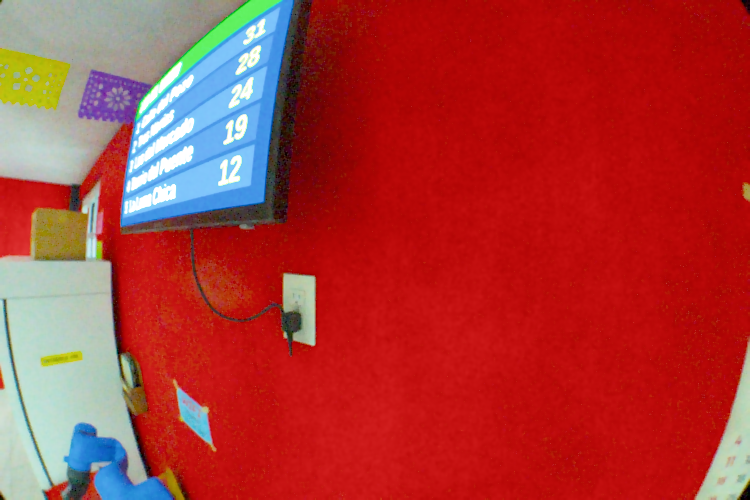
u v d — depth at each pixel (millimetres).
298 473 435
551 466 244
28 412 502
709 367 162
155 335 746
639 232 219
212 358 559
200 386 596
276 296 454
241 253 503
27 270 592
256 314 438
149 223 468
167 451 792
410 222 347
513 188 289
